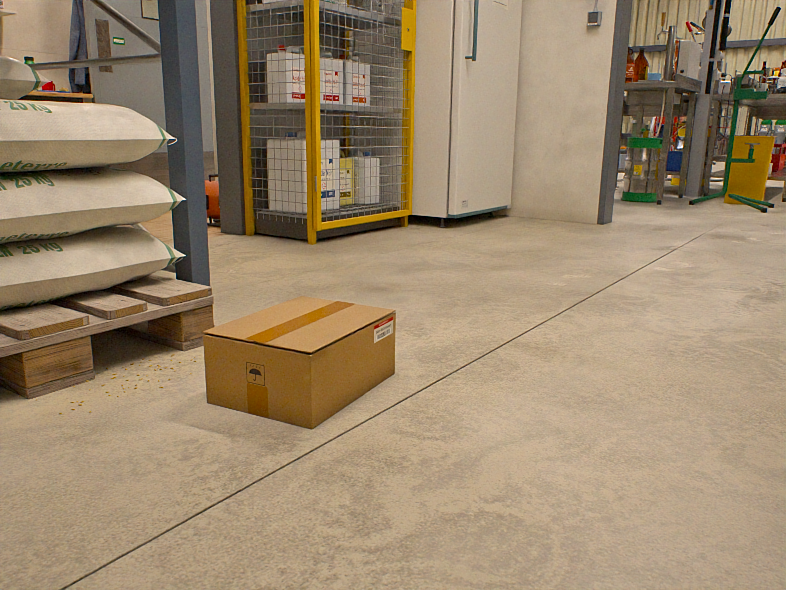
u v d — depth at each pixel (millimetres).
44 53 5107
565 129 3988
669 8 13656
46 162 1397
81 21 5142
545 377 1488
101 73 4758
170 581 804
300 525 921
